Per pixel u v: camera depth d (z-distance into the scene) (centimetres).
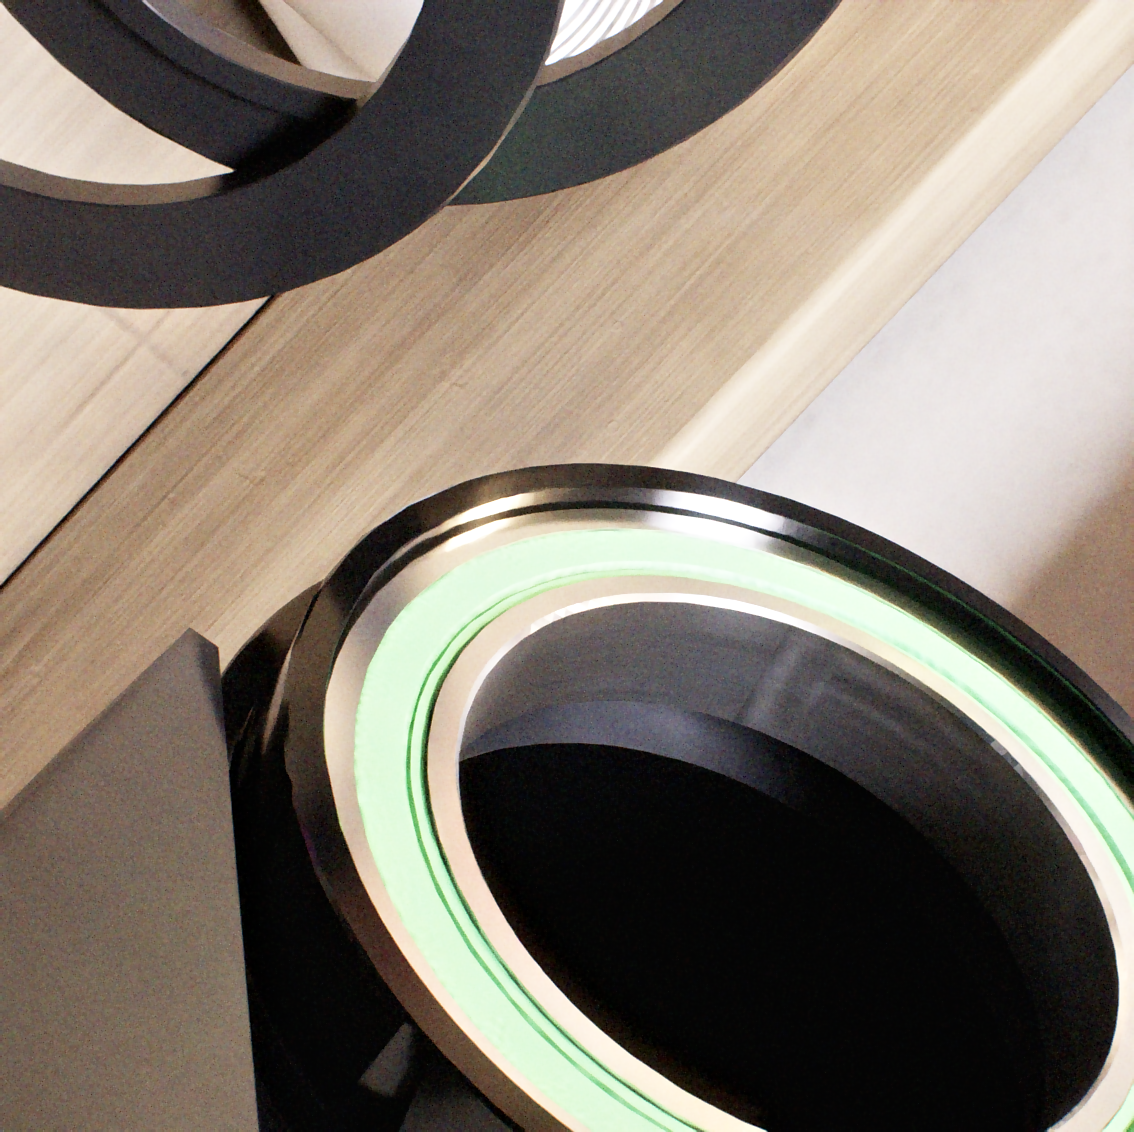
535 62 10.5
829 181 41.1
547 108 11.0
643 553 11.6
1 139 39.8
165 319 44.3
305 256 11.3
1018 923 11.5
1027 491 40.1
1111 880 11.1
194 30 10.9
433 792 9.9
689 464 40.7
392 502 42.4
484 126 10.7
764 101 42.3
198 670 10.1
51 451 44.5
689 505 11.9
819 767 12.5
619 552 11.5
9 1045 6.7
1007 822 11.5
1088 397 40.3
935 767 11.8
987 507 40.3
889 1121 12.5
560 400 41.7
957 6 41.4
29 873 7.6
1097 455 39.8
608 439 41.0
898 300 41.5
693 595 11.5
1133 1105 10.1
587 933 13.2
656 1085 9.2
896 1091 12.5
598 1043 9.2
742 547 11.9
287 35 38.4
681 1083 13.6
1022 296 41.5
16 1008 6.9
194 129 11.2
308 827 9.3
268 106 11.0
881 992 12.5
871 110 41.3
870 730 11.9
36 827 7.9
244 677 10.7
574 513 11.6
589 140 11.1
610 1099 9.1
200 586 43.5
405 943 9.2
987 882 11.7
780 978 12.9
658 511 11.9
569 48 36.5
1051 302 41.3
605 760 12.3
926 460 41.1
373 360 43.8
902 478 41.2
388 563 10.6
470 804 12.2
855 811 12.4
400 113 10.7
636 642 11.5
